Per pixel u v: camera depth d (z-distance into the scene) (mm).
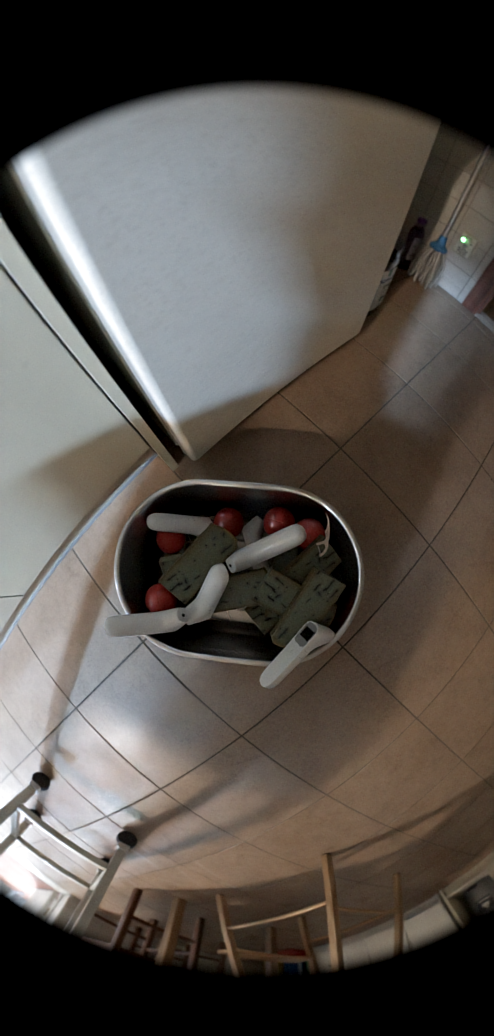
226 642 520
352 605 467
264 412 668
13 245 76
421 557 625
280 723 572
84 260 119
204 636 538
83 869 421
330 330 518
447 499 644
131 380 370
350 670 590
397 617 606
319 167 124
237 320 314
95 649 589
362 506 639
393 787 536
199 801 532
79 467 374
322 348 571
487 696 570
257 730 569
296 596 455
